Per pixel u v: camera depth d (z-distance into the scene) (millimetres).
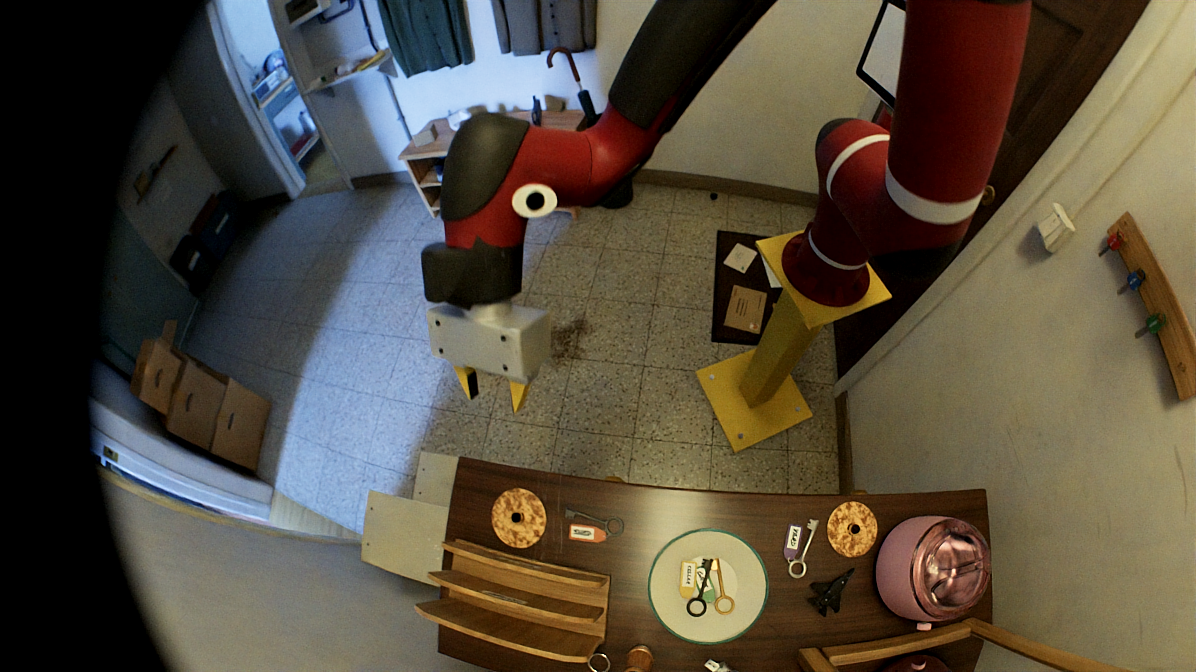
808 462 1458
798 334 978
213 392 594
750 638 463
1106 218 430
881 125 493
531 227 1740
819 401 1583
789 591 503
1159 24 187
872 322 1356
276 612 193
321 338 1242
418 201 1712
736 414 1481
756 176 1955
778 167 1893
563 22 1085
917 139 262
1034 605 478
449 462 981
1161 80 243
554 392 1404
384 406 1212
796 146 1765
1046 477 538
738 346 1633
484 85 1331
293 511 866
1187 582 209
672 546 484
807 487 1413
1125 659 252
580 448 1331
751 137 1730
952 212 319
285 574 315
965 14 146
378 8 714
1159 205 318
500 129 254
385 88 1157
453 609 346
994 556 619
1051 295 571
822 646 469
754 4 239
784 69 1387
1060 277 547
